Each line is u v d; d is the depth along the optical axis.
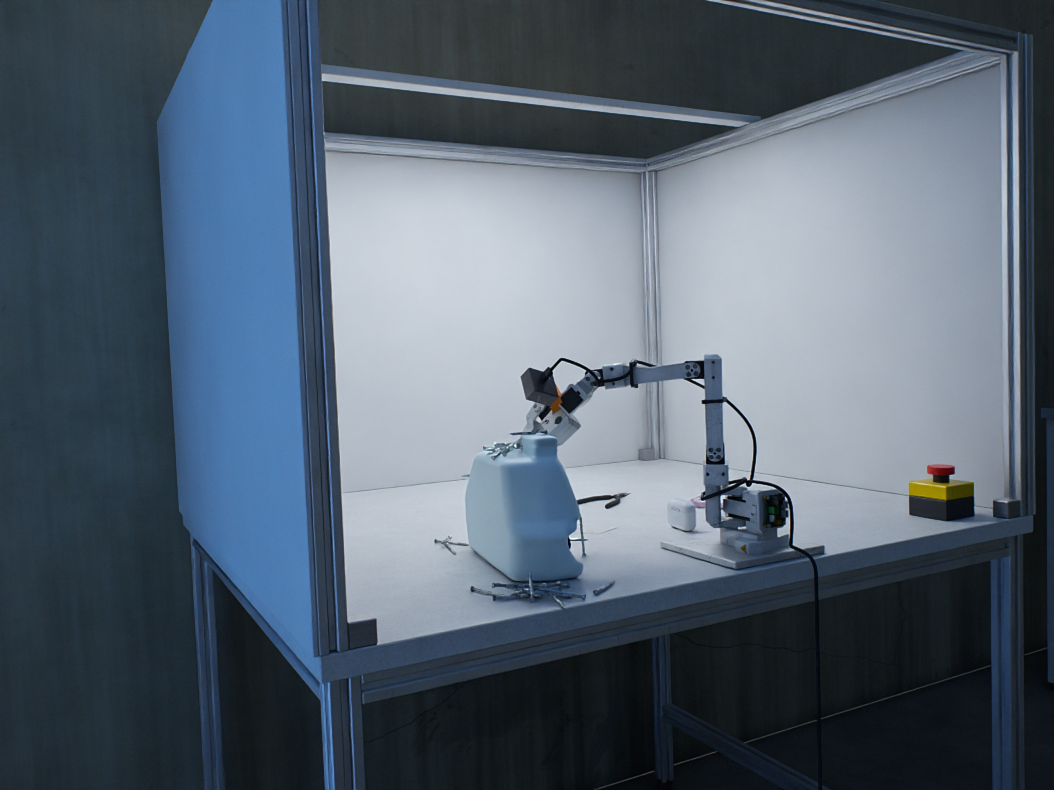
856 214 1.648
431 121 1.980
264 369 0.964
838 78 2.562
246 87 0.963
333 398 0.851
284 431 0.899
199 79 1.221
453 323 1.956
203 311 1.304
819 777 1.116
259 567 1.049
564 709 2.189
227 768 1.813
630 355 2.182
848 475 1.700
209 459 1.334
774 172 1.824
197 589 1.675
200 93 1.221
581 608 0.992
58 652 1.662
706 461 1.209
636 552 1.230
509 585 1.028
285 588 0.935
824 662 2.605
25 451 1.627
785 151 1.794
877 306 1.619
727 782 2.252
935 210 1.503
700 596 1.072
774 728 2.520
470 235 1.969
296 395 0.847
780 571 1.133
